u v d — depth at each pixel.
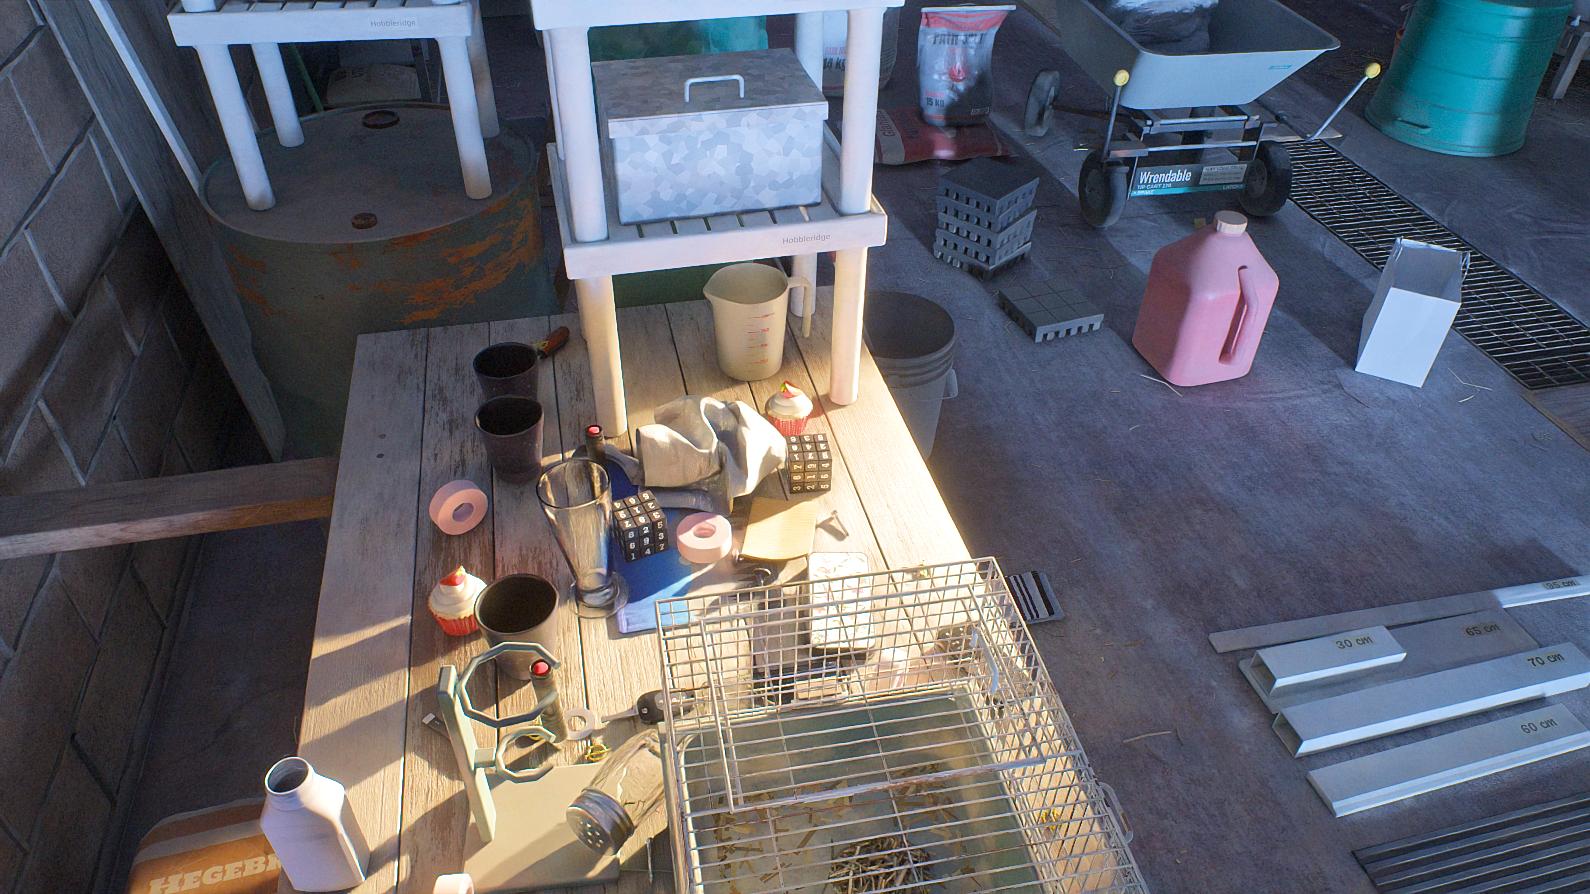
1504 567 2.495
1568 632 2.345
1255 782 2.039
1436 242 3.719
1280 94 4.682
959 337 3.186
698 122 1.328
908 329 2.726
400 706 1.184
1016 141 4.272
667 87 1.381
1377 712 2.102
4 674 1.600
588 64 1.222
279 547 2.462
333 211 1.765
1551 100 4.728
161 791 1.976
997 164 3.447
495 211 1.790
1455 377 3.081
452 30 1.615
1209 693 2.198
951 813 1.093
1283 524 2.592
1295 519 2.606
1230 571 2.466
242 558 2.433
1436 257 3.126
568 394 1.629
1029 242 3.524
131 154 2.187
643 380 1.660
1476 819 1.988
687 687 1.213
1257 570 2.471
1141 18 3.663
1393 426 2.898
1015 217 3.406
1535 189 4.038
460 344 1.725
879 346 2.770
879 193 3.897
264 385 2.685
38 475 1.780
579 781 1.104
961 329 3.219
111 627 1.967
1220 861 1.913
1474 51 4.068
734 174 1.389
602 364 1.468
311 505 1.507
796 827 1.078
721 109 1.329
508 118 4.001
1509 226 3.804
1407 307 2.932
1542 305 3.401
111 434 2.074
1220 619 2.353
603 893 1.025
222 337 2.475
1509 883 1.886
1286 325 3.274
